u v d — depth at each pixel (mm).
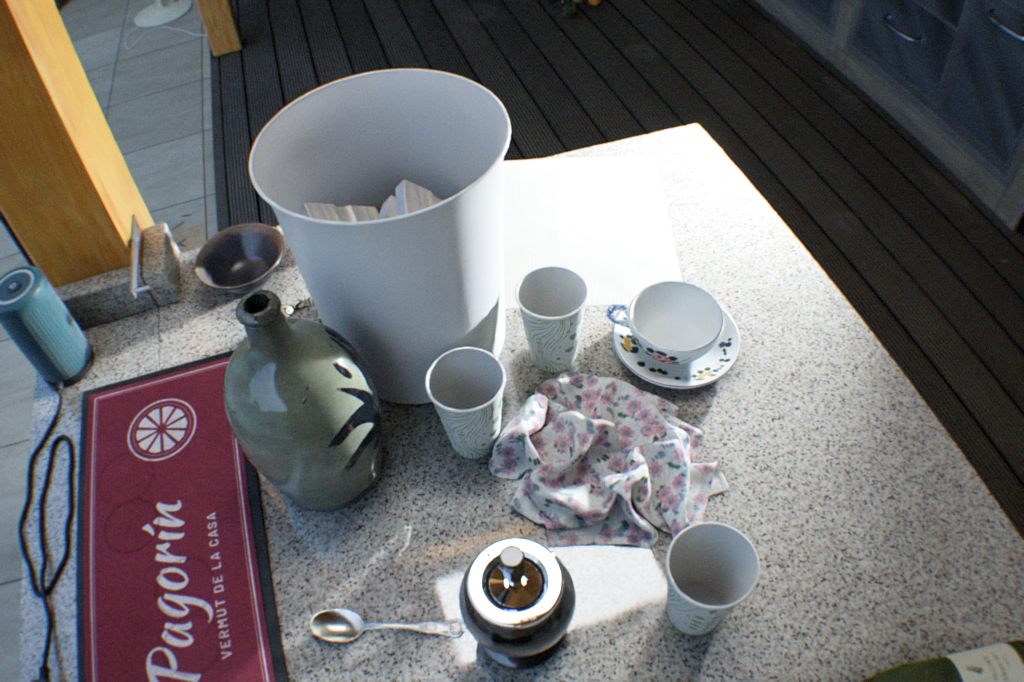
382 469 817
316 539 765
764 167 2585
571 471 789
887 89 2744
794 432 816
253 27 3533
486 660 675
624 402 850
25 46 719
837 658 648
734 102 2860
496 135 751
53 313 848
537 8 3452
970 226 2347
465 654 679
